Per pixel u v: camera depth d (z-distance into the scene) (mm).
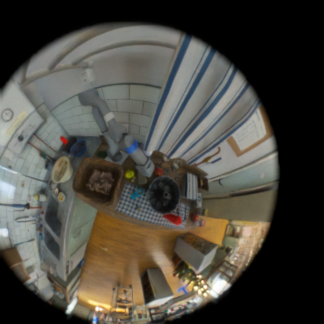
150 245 919
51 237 335
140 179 478
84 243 705
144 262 729
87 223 789
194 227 331
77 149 576
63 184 481
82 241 654
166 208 385
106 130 297
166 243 899
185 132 118
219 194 553
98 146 611
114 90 173
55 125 383
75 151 558
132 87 150
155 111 106
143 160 330
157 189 457
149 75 85
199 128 84
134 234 1035
